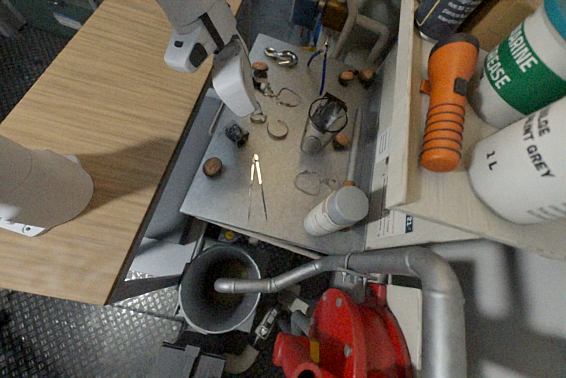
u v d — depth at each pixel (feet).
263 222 1.731
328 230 1.469
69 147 1.775
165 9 1.022
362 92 2.403
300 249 2.355
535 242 0.805
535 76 0.778
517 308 1.394
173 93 2.114
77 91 1.945
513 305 1.418
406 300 1.098
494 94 0.898
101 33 2.194
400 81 0.958
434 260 0.783
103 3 2.323
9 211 1.302
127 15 2.328
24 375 3.217
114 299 1.587
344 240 1.802
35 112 1.818
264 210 1.749
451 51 0.850
